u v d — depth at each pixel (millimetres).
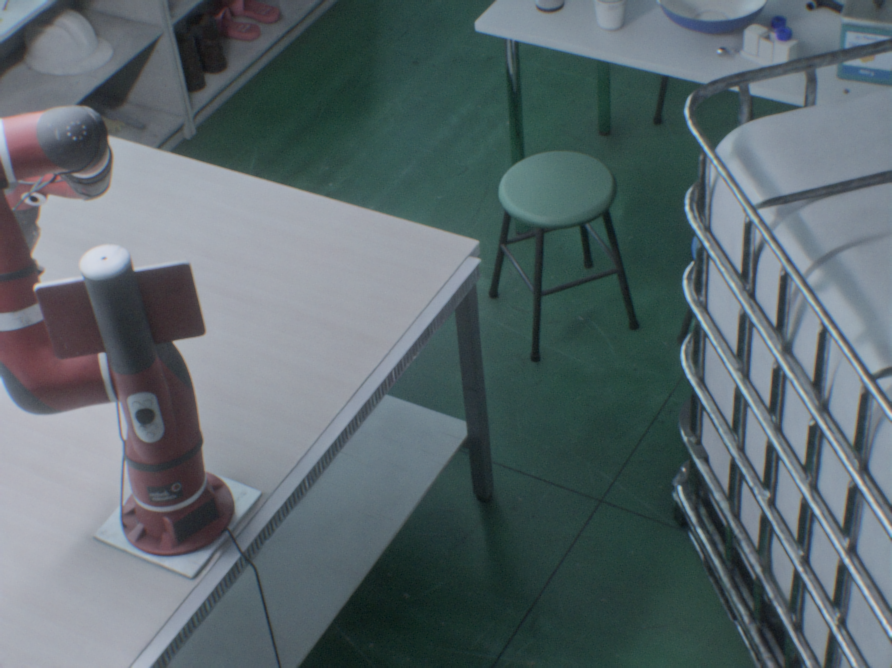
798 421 3012
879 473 2691
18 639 2805
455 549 3928
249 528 2952
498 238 4799
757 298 3071
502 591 3820
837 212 2927
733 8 4199
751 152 3107
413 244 3516
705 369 3503
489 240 4796
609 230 4252
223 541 2926
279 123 5345
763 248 3003
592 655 3662
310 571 3614
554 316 4522
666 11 4090
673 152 5038
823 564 3064
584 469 4085
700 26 4049
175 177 3777
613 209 4854
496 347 4448
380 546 3650
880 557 2775
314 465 3059
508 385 4334
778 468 3186
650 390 4273
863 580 2810
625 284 4360
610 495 4013
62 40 4844
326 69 5563
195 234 3609
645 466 4074
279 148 5240
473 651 3699
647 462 4084
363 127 5286
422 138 5211
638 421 4193
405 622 3777
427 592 3837
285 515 3016
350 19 5793
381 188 5032
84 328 2670
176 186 3750
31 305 2724
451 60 5536
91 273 2541
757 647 3500
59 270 3556
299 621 3513
